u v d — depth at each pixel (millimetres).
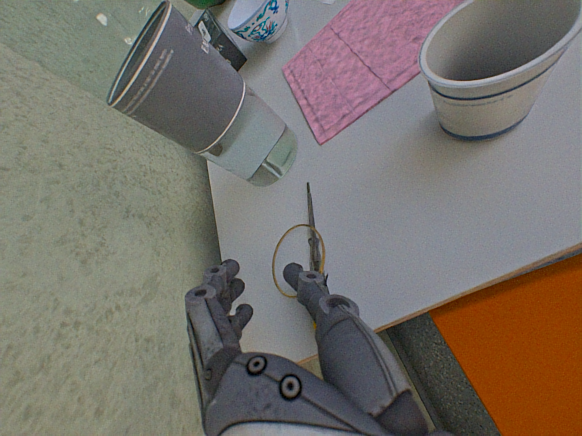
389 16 240
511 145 144
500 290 336
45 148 221
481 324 333
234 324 165
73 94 285
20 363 137
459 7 126
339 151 225
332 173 222
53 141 231
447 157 164
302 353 181
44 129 231
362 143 212
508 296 326
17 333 143
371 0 265
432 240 153
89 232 209
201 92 163
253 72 396
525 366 295
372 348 81
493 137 147
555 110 137
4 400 126
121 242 226
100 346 170
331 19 308
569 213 120
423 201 164
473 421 594
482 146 154
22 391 132
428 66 136
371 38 245
